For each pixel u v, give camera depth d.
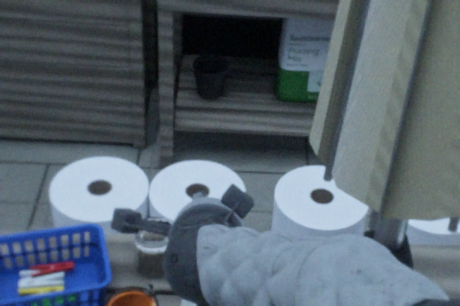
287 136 2.943
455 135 0.771
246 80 2.895
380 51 0.747
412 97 0.775
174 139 2.872
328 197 1.684
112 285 1.373
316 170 1.721
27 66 2.587
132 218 0.854
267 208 2.626
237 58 3.007
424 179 0.813
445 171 0.797
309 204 1.633
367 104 0.783
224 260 0.625
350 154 0.827
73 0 2.444
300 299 0.506
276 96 2.831
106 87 2.649
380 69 0.753
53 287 1.328
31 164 2.699
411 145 0.802
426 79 0.757
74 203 1.577
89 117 2.724
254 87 2.864
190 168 1.691
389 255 0.520
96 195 1.662
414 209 0.838
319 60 2.704
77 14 2.475
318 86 2.771
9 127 2.738
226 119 2.697
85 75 2.617
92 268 1.397
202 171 1.686
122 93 2.667
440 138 0.780
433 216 0.830
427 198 0.822
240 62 2.987
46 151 2.759
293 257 0.550
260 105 2.779
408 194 0.833
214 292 0.644
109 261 1.416
